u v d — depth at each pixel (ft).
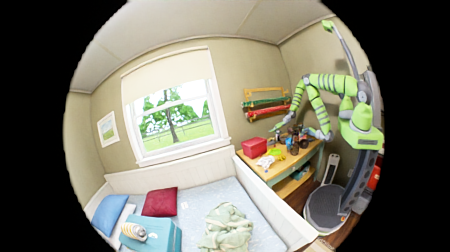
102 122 1.942
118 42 0.795
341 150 1.906
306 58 2.395
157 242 0.674
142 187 2.637
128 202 1.947
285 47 3.067
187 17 1.440
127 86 2.144
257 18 1.771
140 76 2.250
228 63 3.059
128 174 2.403
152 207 1.731
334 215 0.745
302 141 2.511
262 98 3.592
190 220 1.727
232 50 2.998
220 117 3.254
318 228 0.814
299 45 2.319
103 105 1.866
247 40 3.047
